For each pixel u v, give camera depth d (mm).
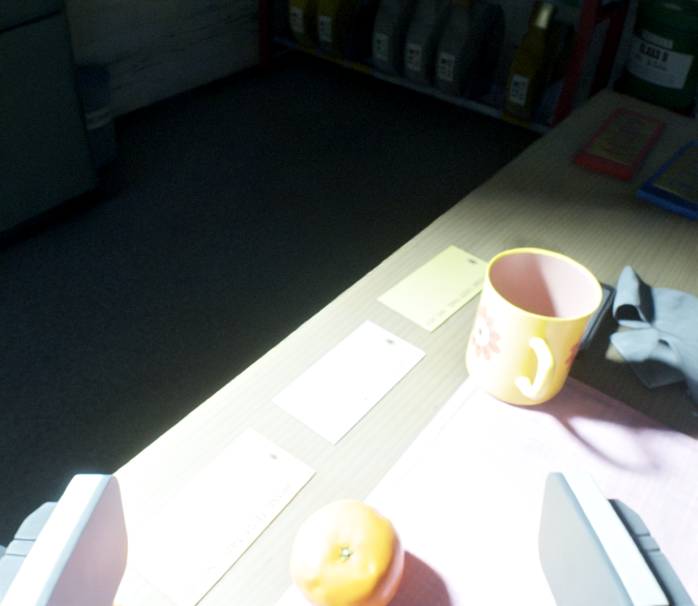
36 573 93
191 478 464
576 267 514
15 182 1837
